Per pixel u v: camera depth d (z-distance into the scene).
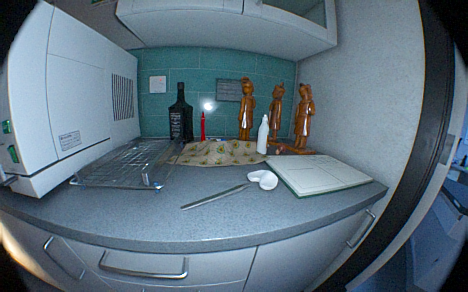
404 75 0.183
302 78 0.651
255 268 0.246
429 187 0.177
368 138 0.338
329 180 0.283
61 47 0.119
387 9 0.142
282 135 0.801
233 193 0.251
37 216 0.089
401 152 0.228
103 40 0.243
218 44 0.529
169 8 0.254
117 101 0.397
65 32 0.111
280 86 0.547
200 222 0.178
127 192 0.218
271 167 0.367
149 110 0.606
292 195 0.248
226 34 0.436
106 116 0.345
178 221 0.174
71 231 0.109
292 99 0.732
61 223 0.106
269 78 0.667
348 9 0.270
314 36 0.359
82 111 0.236
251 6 0.284
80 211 0.142
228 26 0.377
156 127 0.643
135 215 0.170
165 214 0.184
